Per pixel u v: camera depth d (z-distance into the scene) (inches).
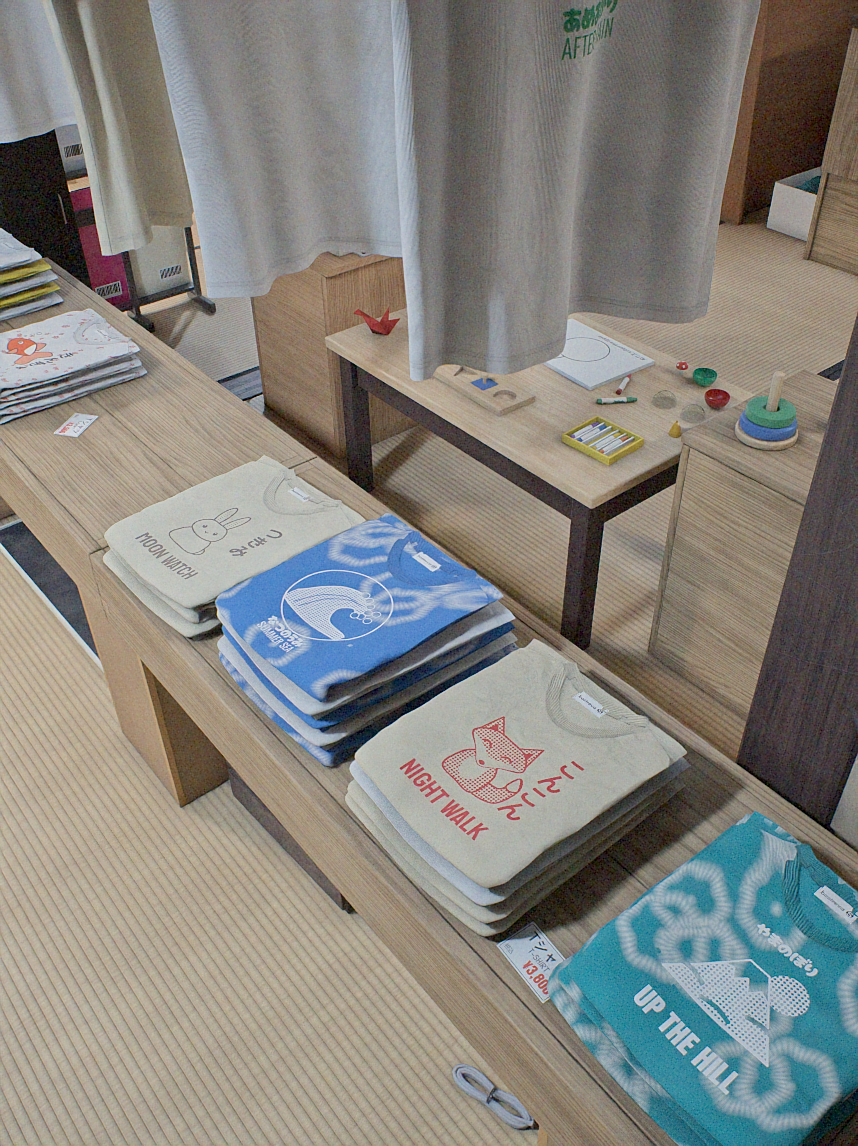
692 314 43.05
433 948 39.17
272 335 100.88
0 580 86.59
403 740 41.78
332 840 43.59
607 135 38.50
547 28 33.23
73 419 68.76
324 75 46.80
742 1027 33.42
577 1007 35.63
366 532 51.75
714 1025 33.60
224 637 49.33
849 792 42.62
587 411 76.30
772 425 63.78
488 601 47.52
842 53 148.16
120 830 66.41
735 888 37.50
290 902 62.10
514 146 34.94
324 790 44.11
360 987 57.79
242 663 48.07
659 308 42.84
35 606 83.89
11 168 105.88
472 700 43.70
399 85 31.63
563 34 33.41
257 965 58.92
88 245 117.34
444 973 39.37
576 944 38.32
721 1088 31.74
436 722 42.69
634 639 79.83
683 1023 33.54
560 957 37.86
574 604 75.46
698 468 66.45
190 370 73.99
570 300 42.70
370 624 46.35
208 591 50.70
